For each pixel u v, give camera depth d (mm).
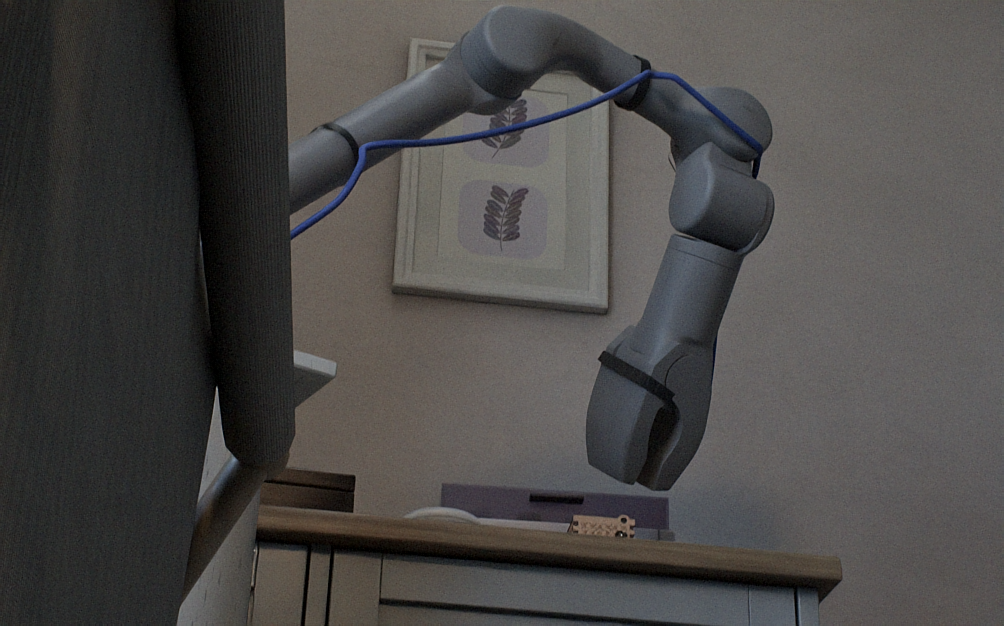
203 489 1121
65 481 347
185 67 461
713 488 2041
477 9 2303
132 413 435
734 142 1546
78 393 359
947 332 2185
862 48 2369
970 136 2328
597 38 1531
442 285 2089
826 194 2252
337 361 2043
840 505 2055
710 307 1532
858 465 2083
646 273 2159
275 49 454
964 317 2199
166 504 506
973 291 2218
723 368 2115
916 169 2291
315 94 2206
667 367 1515
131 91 405
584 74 1532
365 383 2036
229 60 448
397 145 1353
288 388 627
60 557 348
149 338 448
